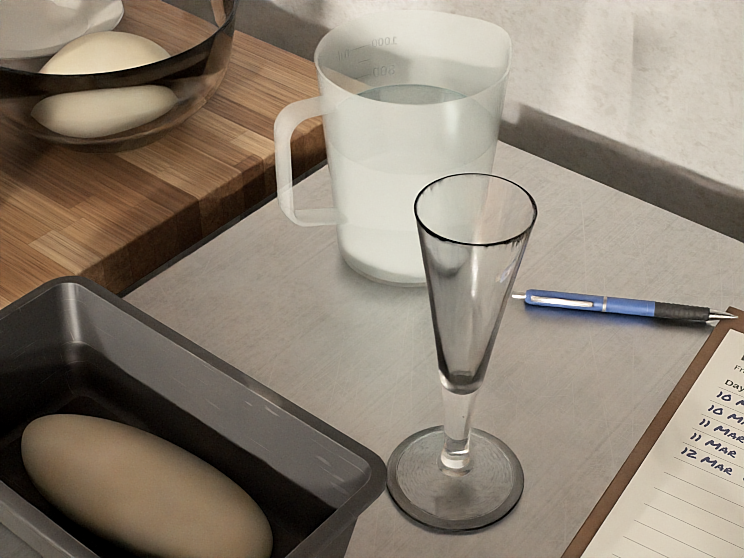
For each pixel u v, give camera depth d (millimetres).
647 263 817
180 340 652
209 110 969
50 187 886
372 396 719
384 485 575
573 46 982
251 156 918
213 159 915
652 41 930
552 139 1044
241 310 779
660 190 994
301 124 953
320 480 613
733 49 888
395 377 731
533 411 709
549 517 648
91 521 607
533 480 668
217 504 607
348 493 602
